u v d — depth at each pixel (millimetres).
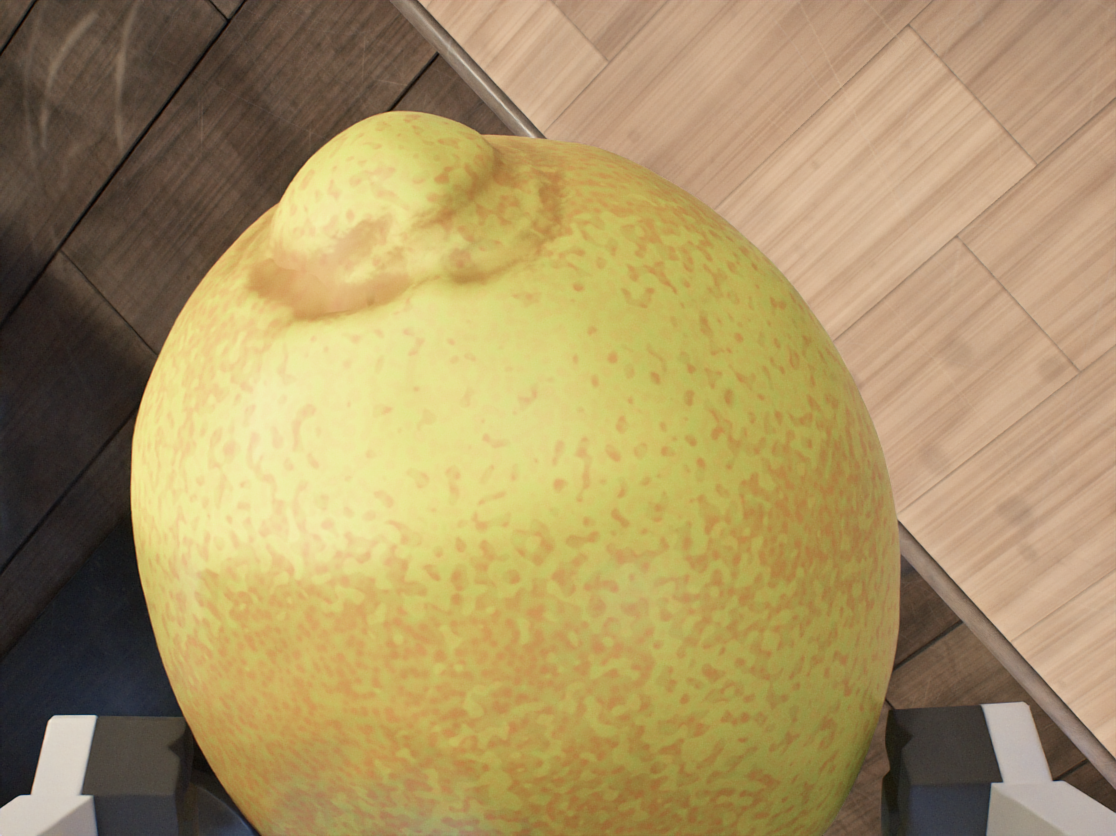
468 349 248
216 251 1607
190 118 1566
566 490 247
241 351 257
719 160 500
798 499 259
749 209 502
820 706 267
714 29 487
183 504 260
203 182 1585
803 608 261
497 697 250
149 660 1809
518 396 247
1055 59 453
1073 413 486
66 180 1645
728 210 504
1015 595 512
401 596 248
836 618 266
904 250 488
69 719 287
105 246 1655
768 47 482
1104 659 509
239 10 1517
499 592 247
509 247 253
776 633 258
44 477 1793
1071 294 474
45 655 1868
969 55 462
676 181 507
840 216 492
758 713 260
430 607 247
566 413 247
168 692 1815
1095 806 271
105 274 1667
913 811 278
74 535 1806
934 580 521
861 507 269
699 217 266
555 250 253
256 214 1575
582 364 249
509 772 254
